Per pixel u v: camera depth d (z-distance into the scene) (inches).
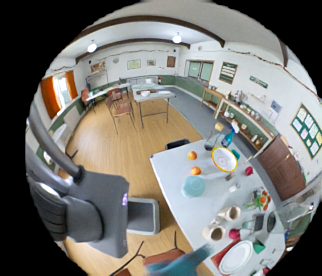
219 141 29.01
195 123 86.97
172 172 20.08
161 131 73.13
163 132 72.55
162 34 48.31
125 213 8.12
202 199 16.56
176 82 184.67
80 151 48.78
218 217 13.87
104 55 58.97
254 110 65.21
